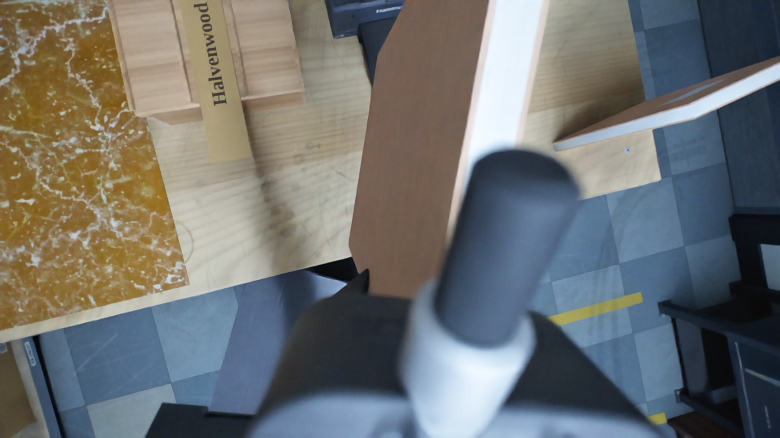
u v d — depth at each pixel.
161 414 0.124
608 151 0.596
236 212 0.542
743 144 1.514
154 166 0.525
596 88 0.590
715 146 1.603
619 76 0.594
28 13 0.502
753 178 1.507
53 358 1.365
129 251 0.525
